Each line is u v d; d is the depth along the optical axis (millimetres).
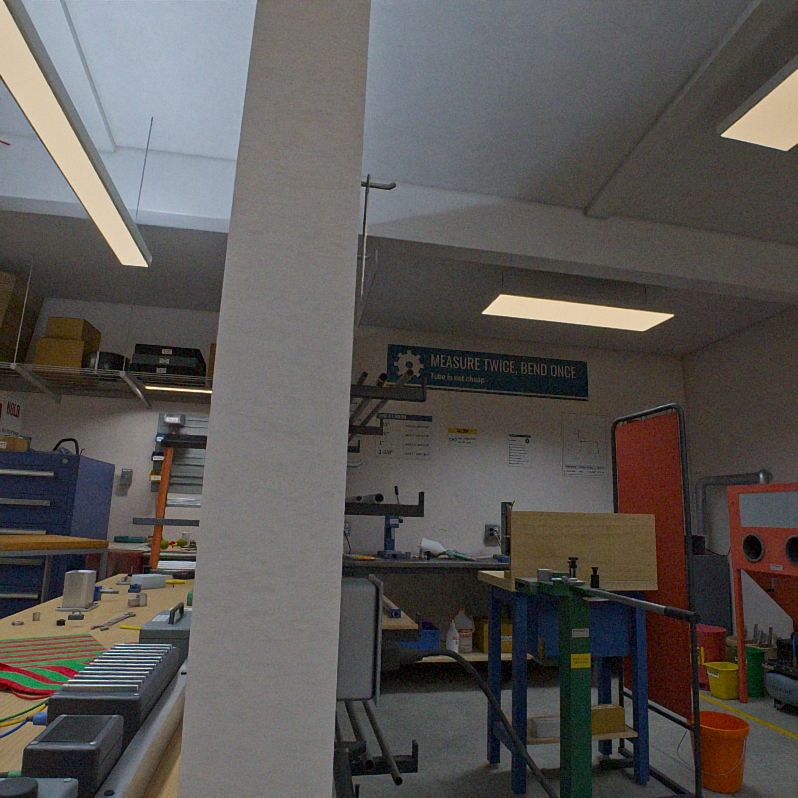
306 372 497
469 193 2781
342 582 554
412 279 3735
